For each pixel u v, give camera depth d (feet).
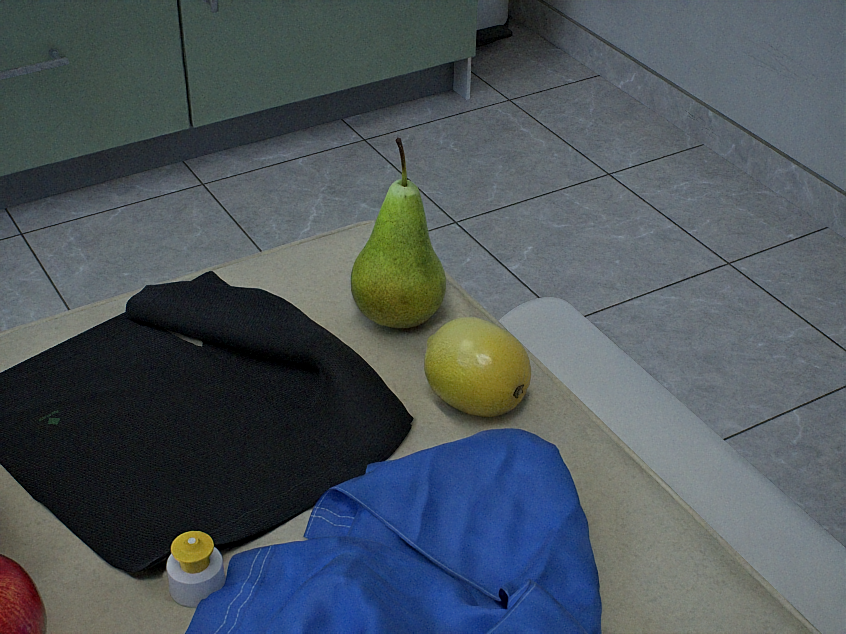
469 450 2.547
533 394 2.867
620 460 2.709
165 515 2.549
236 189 7.811
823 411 6.289
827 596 2.728
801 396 6.375
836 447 6.089
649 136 8.393
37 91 7.082
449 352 2.717
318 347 2.827
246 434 2.737
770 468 5.970
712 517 2.929
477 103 8.713
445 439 2.747
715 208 7.720
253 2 7.464
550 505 2.497
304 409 2.793
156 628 2.339
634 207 7.716
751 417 6.247
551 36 9.422
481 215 7.623
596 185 7.907
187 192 7.776
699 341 6.708
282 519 2.545
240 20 7.482
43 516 2.551
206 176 7.924
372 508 2.475
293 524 2.547
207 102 7.657
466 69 8.626
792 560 2.804
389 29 8.046
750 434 6.151
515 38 9.511
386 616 2.186
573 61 9.228
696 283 7.114
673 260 7.285
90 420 2.763
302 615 2.215
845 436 6.150
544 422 2.794
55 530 2.522
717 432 6.159
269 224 7.515
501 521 2.485
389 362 2.947
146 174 7.932
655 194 7.835
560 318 3.468
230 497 2.591
